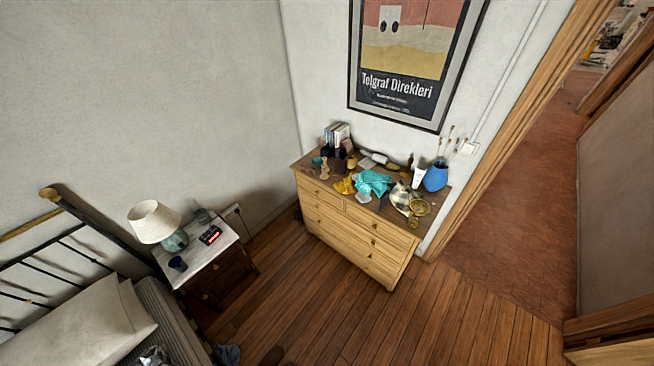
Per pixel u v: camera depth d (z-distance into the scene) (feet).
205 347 4.038
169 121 3.787
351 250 5.506
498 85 2.853
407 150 4.417
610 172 6.502
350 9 3.494
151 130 3.637
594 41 16.070
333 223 5.299
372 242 4.390
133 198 3.864
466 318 5.042
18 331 3.301
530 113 2.788
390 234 3.956
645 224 4.547
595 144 8.163
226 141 4.819
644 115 6.350
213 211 5.222
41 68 2.519
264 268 6.228
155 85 3.421
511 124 2.976
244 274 5.525
